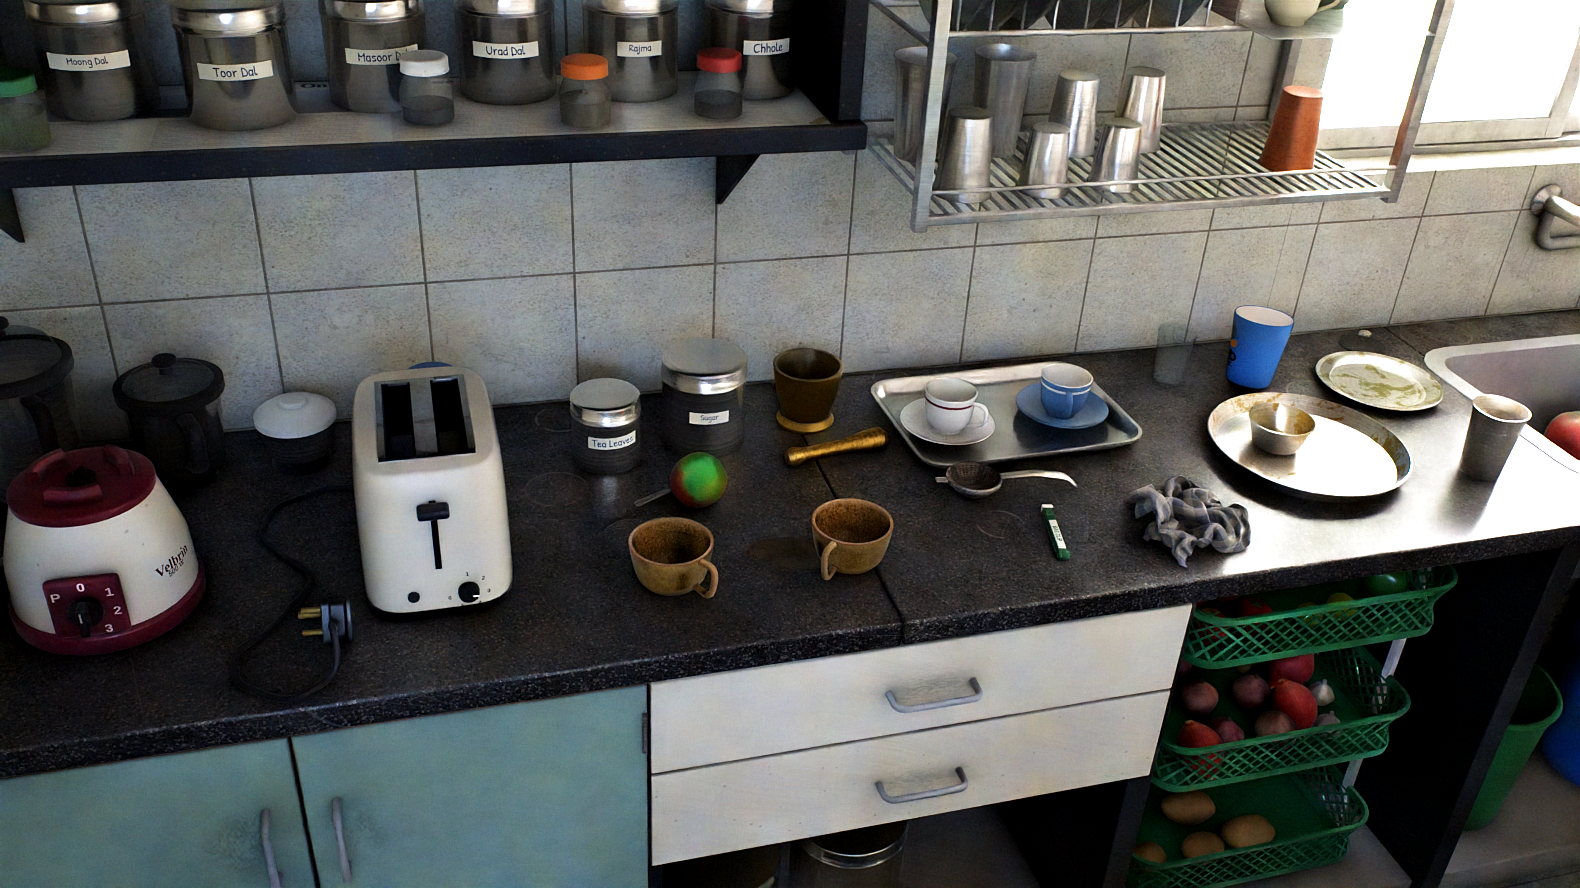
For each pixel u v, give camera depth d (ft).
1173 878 7.153
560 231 6.102
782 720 5.367
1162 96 6.188
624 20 5.269
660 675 5.021
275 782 4.830
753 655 5.097
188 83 4.871
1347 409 6.733
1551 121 7.667
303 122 5.038
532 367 6.408
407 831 5.121
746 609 5.244
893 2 5.709
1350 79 7.181
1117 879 6.640
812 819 5.711
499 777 5.110
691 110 5.401
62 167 4.614
